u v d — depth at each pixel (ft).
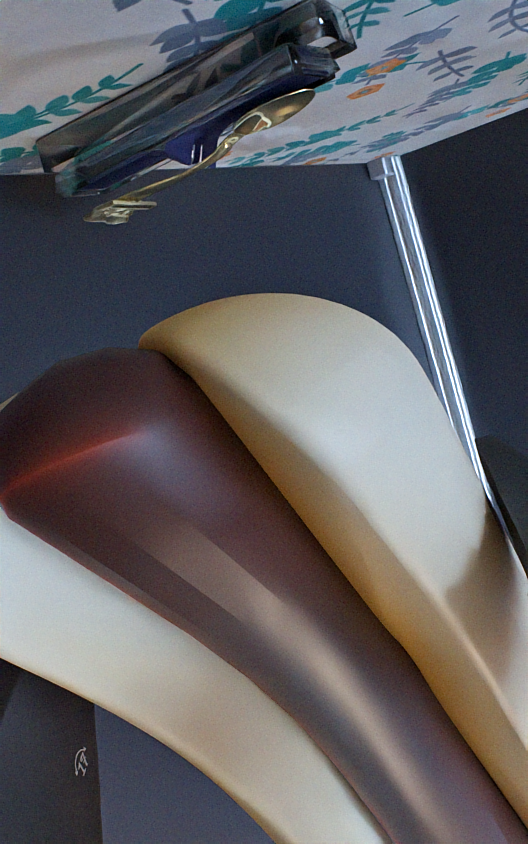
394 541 0.228
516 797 0.385
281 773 0.363
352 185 2.086
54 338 1.153
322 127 1.467
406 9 0.894
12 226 1.118
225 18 0.759
